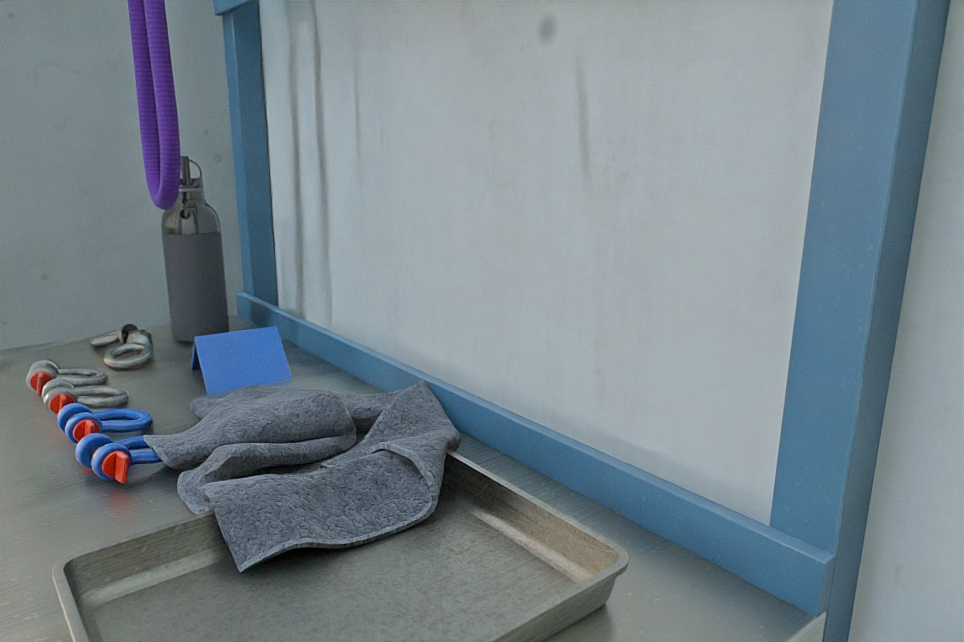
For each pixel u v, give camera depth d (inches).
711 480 19.09
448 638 14.25
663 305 19.48
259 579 16.15
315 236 36.27
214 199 41.34
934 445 14.56
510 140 23.43
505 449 22.83
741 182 17.09
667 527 17.93
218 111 40.51
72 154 36.37
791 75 15.75
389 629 14.51
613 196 20.31
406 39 27.27
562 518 16.76
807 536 15.43
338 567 16.63
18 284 35.99
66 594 13.83
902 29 12.53
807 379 14.89
